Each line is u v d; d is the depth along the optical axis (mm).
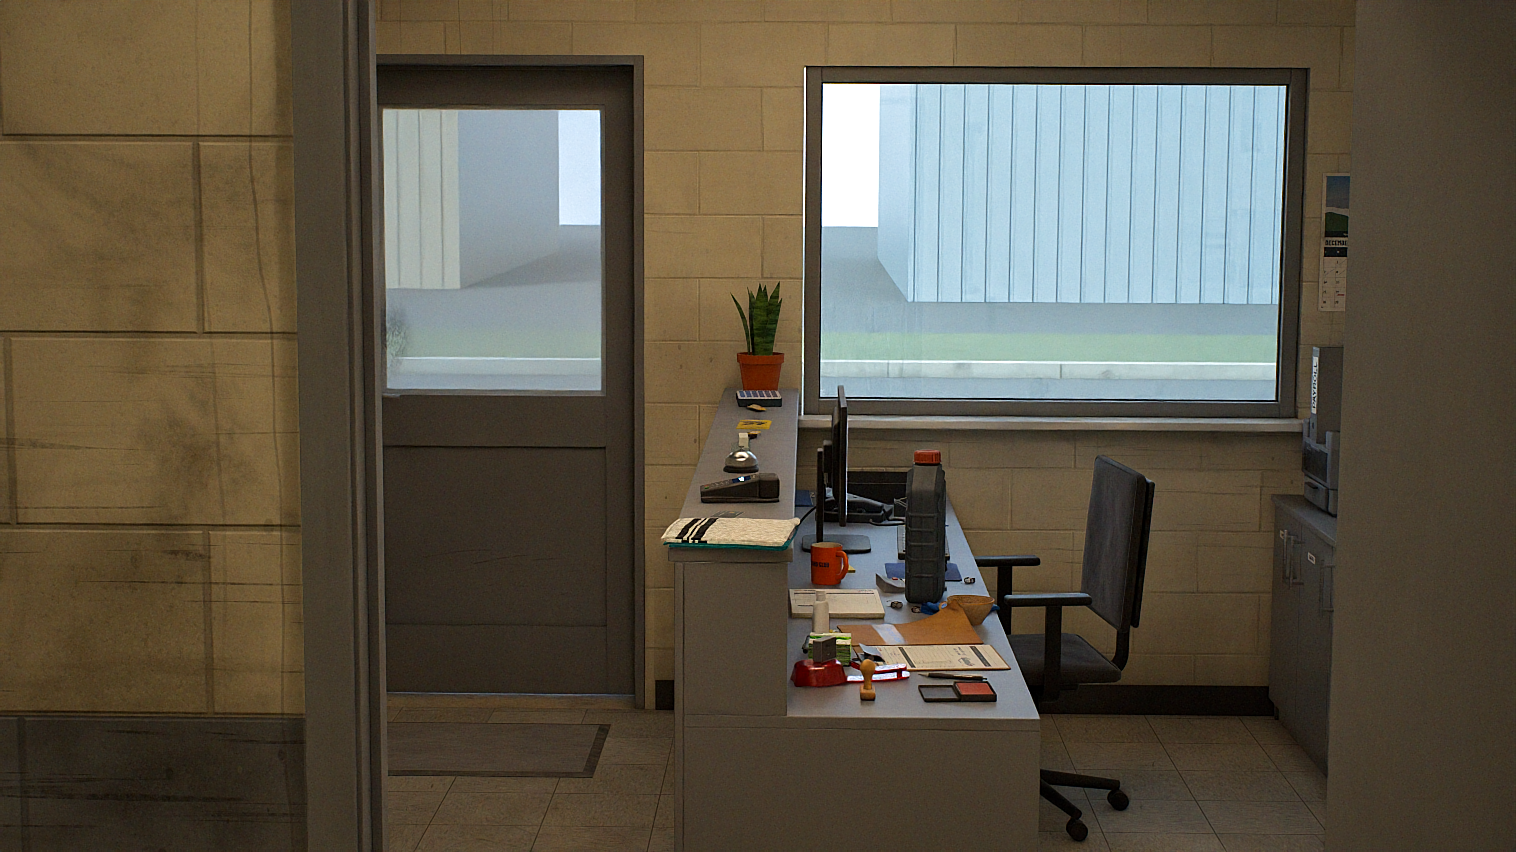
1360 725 2168
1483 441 1817
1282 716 7014
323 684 2292
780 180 6953
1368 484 2144
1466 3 1863
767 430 5935
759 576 4167
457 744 6704
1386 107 2090
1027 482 7054
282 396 2270
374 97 2294
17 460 2284
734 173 6953
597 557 7289
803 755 4208
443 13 6911
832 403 7061
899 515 6527
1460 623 1873
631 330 7180
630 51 6913
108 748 2320
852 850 4229
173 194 2246
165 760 2320
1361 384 2169
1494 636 1790
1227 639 7103
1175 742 6799
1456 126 1888
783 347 7017
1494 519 1791
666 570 7115
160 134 2239
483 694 7359
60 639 2306
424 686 7342
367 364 2308
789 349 7018
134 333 2265
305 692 2294
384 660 2373
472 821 5956
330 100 2219
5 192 2250
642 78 6923
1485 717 1810
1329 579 6269
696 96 6926
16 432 2280
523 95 7094
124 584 2298
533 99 7095
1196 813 6063
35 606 2303
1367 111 2152
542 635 7312
